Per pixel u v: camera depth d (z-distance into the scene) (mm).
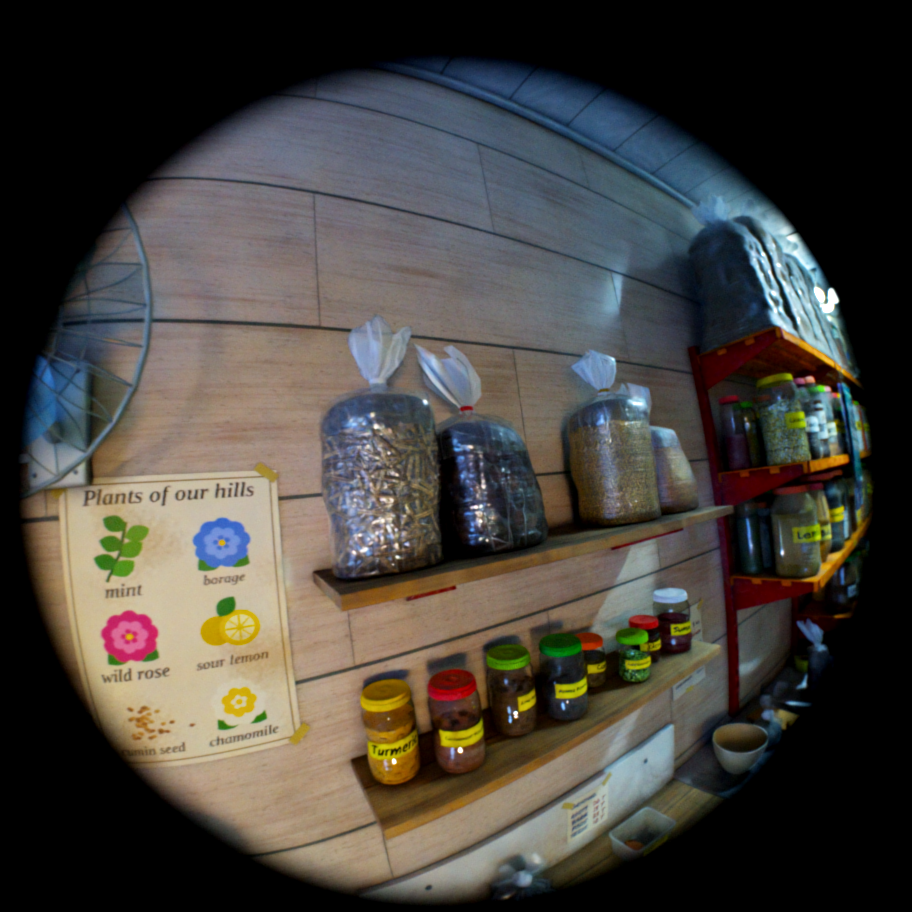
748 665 1323
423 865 669
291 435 663
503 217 965
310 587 649
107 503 519
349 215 759
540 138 1097
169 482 565
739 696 1278
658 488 871
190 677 544
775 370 1475
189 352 598
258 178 676
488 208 944
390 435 527
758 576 1169
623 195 1273
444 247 863
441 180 885
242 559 603
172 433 576
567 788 856
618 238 1206
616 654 942
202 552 576
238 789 549
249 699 579
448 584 495
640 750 960
